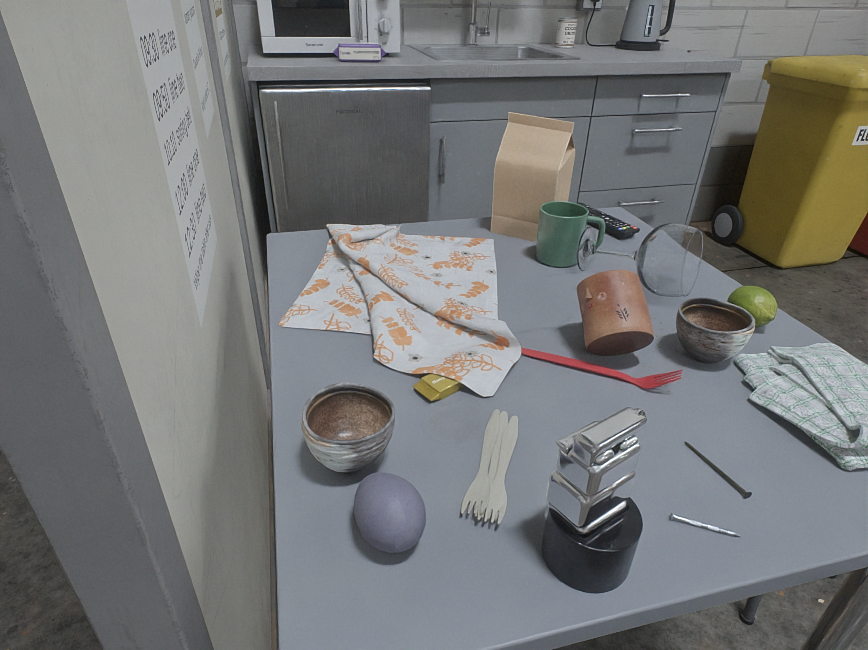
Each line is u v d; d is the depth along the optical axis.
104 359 0.304
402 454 0.588
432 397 0.655
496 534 0.506
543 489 0.552
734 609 1.232
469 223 1.147
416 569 0.475
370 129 1.885
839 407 0.625
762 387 0.673
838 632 0.742
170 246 0.572
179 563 0.407
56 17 0.338
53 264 0.255
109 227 0.386
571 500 0.431
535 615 0.443
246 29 2.182
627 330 0.678
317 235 1.077
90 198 0.356
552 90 2.016
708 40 2.682
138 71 0.528
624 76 2.059
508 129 1.035
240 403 0.986
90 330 0.289
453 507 0.531
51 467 0.298
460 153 2.048
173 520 0.459
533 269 0.972
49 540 0.323
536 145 1.009
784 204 2.589
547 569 0.478
